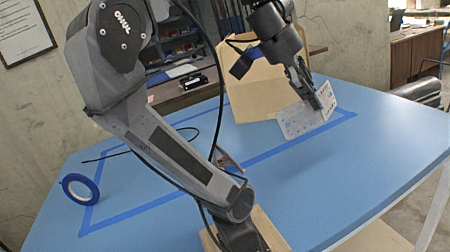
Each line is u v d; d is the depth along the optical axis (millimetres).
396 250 909
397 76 2320
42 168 1344
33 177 1339
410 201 1344
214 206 336
